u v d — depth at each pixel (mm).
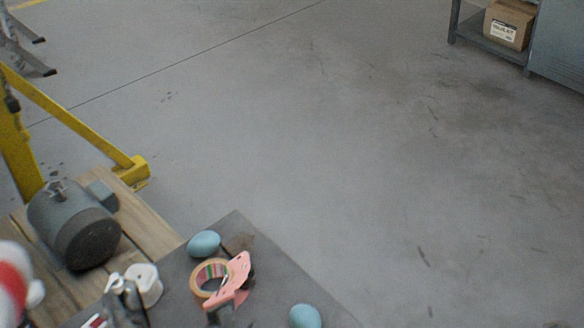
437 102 2877
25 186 1954
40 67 2952
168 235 1649
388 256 2052
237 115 2747
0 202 2232
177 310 1191
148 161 2454
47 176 2362
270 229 2147
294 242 2097
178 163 2447
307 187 2341
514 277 1987
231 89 2934
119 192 1790
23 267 508
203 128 2656
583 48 2718
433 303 1892
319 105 2832
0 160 2438
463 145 2593
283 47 3313
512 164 2490
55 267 1546
